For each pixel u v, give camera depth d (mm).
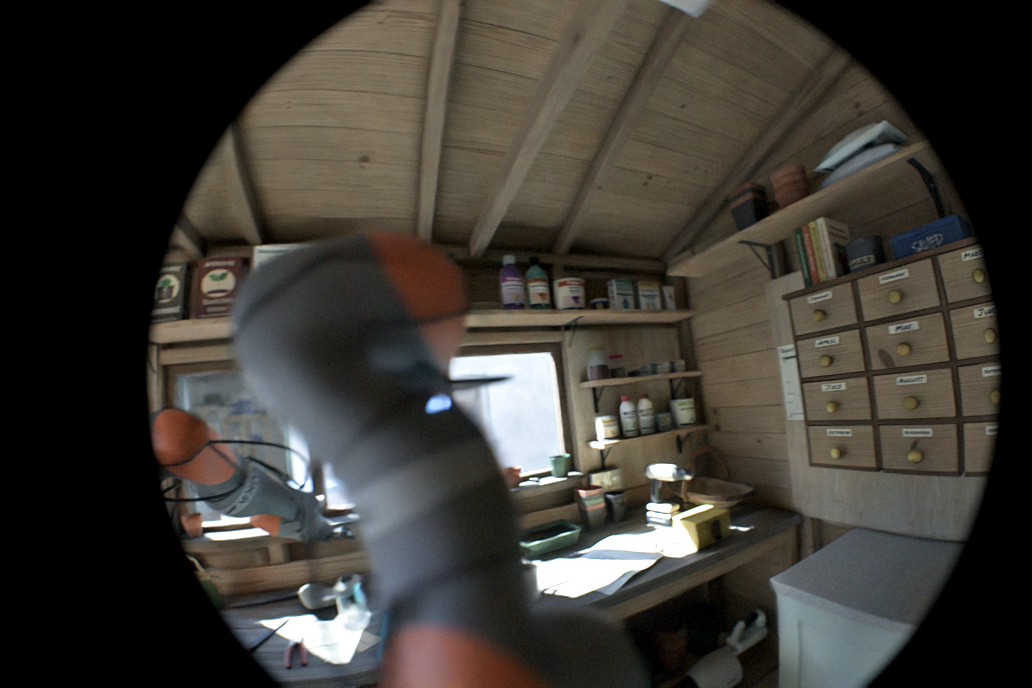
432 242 1505
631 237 1798
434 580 237
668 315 1707
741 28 957
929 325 742
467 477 279
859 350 898
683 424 1721
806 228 1068
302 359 272
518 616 240
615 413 1701
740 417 1675
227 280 1026
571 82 681
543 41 913
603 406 1678
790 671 899
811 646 854
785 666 915
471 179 1280
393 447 267
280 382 267
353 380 283
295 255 297
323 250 303
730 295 1670
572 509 1556
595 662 261
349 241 317
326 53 766
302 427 272
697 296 1855
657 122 1240
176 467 546
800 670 878
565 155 1286
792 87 1183
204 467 590
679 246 1875
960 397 691
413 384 413
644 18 901
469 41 865
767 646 1569
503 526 277
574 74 661
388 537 255
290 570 1101
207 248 1088
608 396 1695
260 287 279
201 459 581
